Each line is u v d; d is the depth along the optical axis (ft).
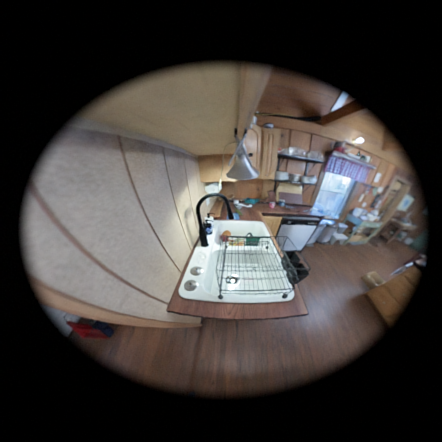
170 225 1.472
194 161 2.112
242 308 1.210
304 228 4.501
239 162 1.187
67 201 0.295
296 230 4.620
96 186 0.445
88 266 0.411
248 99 0.274
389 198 6.664
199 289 1.460
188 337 2.304
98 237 0.499
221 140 1.154
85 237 0.412
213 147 1.533
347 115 1.386
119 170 0.581
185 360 1.609
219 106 0.398
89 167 0.363
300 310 1.069
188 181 1.961
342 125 2.339
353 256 4.858
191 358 1.686
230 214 2.273
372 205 4.714
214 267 2.508
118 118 0.311
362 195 4.345
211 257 2.260
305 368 1.109
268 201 5.268
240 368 1.431
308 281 4.010
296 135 3.301
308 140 3.373
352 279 3.522
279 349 1.824
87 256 0.424
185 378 1.107
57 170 0.205
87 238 0.425
